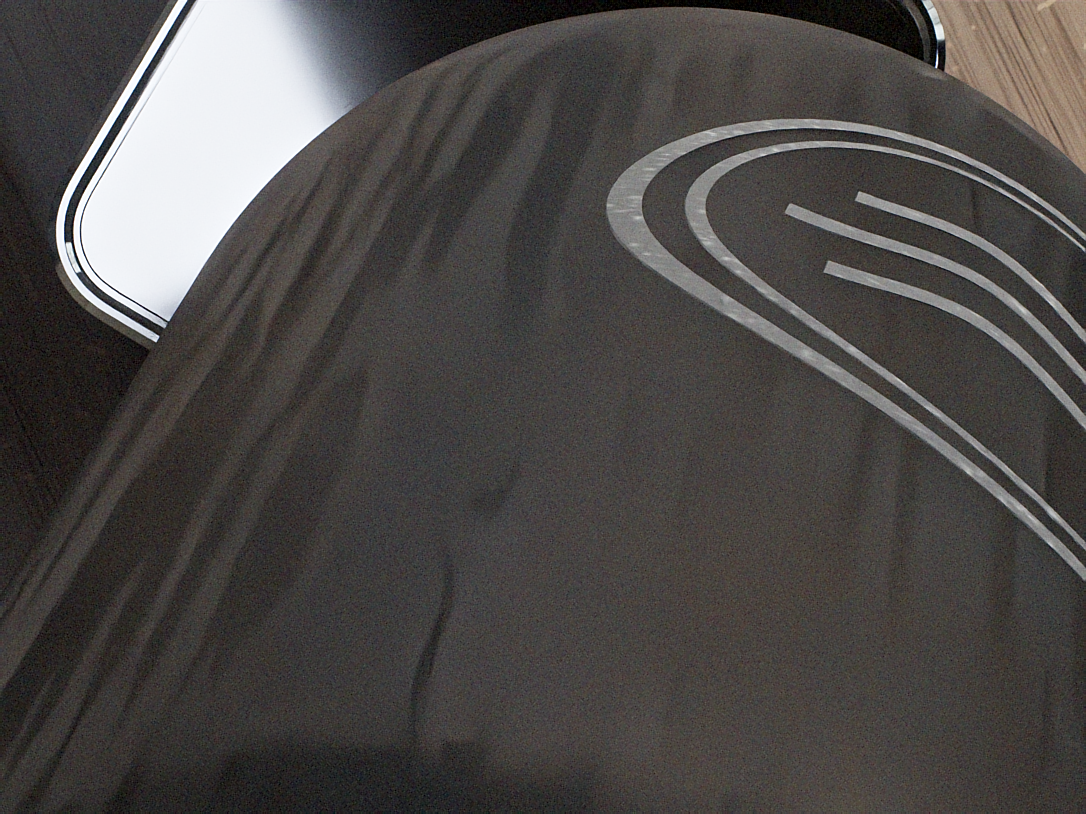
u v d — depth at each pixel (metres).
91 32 0.483
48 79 0.482
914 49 0.449
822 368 0.144
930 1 0.450
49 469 0.481
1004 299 0.173
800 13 0.449
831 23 0.449
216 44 0.448
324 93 0.448
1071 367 0.171
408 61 0.448
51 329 0.481
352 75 0.448
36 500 0.481
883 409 0.142
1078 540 0.142
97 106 0.482
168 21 0.448
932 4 0.450
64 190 0.447
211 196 0.447
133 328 0.446
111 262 0.447
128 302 0.448
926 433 0.142
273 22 0.448
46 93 0.482
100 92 0.482
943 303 0.165
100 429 0.481
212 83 0.448
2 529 0.480
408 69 0.448
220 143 0.448
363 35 0.448
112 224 0.447
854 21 0.449
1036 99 0.484
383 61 0.448
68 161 0.482
